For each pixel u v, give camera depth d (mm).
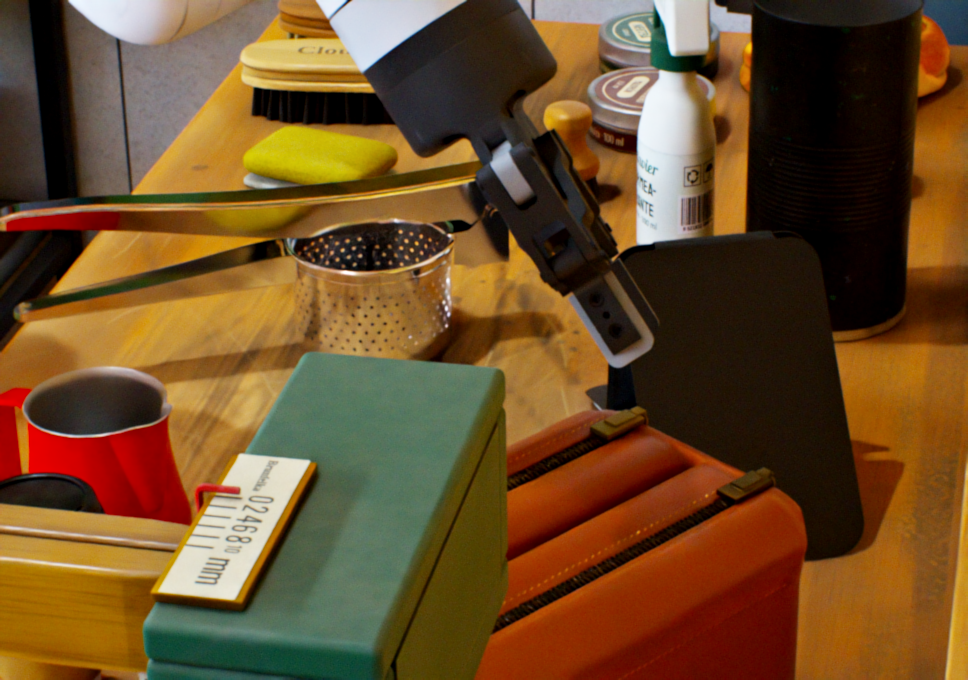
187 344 1530
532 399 1459
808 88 1445
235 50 2960
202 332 1543
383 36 1093
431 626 668
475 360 1503
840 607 1262
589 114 1680
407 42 1089
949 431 1417
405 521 666
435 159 1771
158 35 1132
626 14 1931
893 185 1481
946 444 1404
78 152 3069
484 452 721
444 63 1087
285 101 1831
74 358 1516
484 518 728
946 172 1735
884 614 1255
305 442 704
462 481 692
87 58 3008
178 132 3027
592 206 1146
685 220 1540
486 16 1092
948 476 1372
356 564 648
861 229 1483
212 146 1801
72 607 704
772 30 1446
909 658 1221
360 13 1094
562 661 1033
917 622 1248
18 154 3089
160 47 2980
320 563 649
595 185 1703
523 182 1060
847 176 1466
